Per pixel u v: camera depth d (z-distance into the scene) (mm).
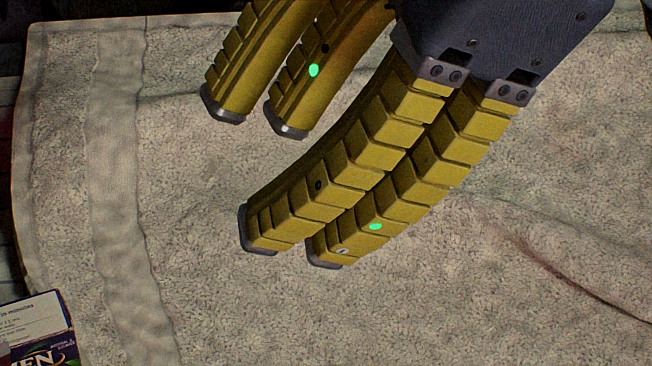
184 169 1063
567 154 1068
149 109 1062
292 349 989
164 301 1008
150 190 1054
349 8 731
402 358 985
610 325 996
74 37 1127
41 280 1006
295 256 1022
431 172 673
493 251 1020
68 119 1062
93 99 1073
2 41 1689
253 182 1057
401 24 648
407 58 642
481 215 1011
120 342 992
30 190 1038
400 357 985
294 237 697
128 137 1054
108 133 1054
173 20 1135
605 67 1088
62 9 1609
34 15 1708
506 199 1046
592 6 633
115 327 998
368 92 661
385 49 1118
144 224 1039
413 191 680
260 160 1067
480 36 631
